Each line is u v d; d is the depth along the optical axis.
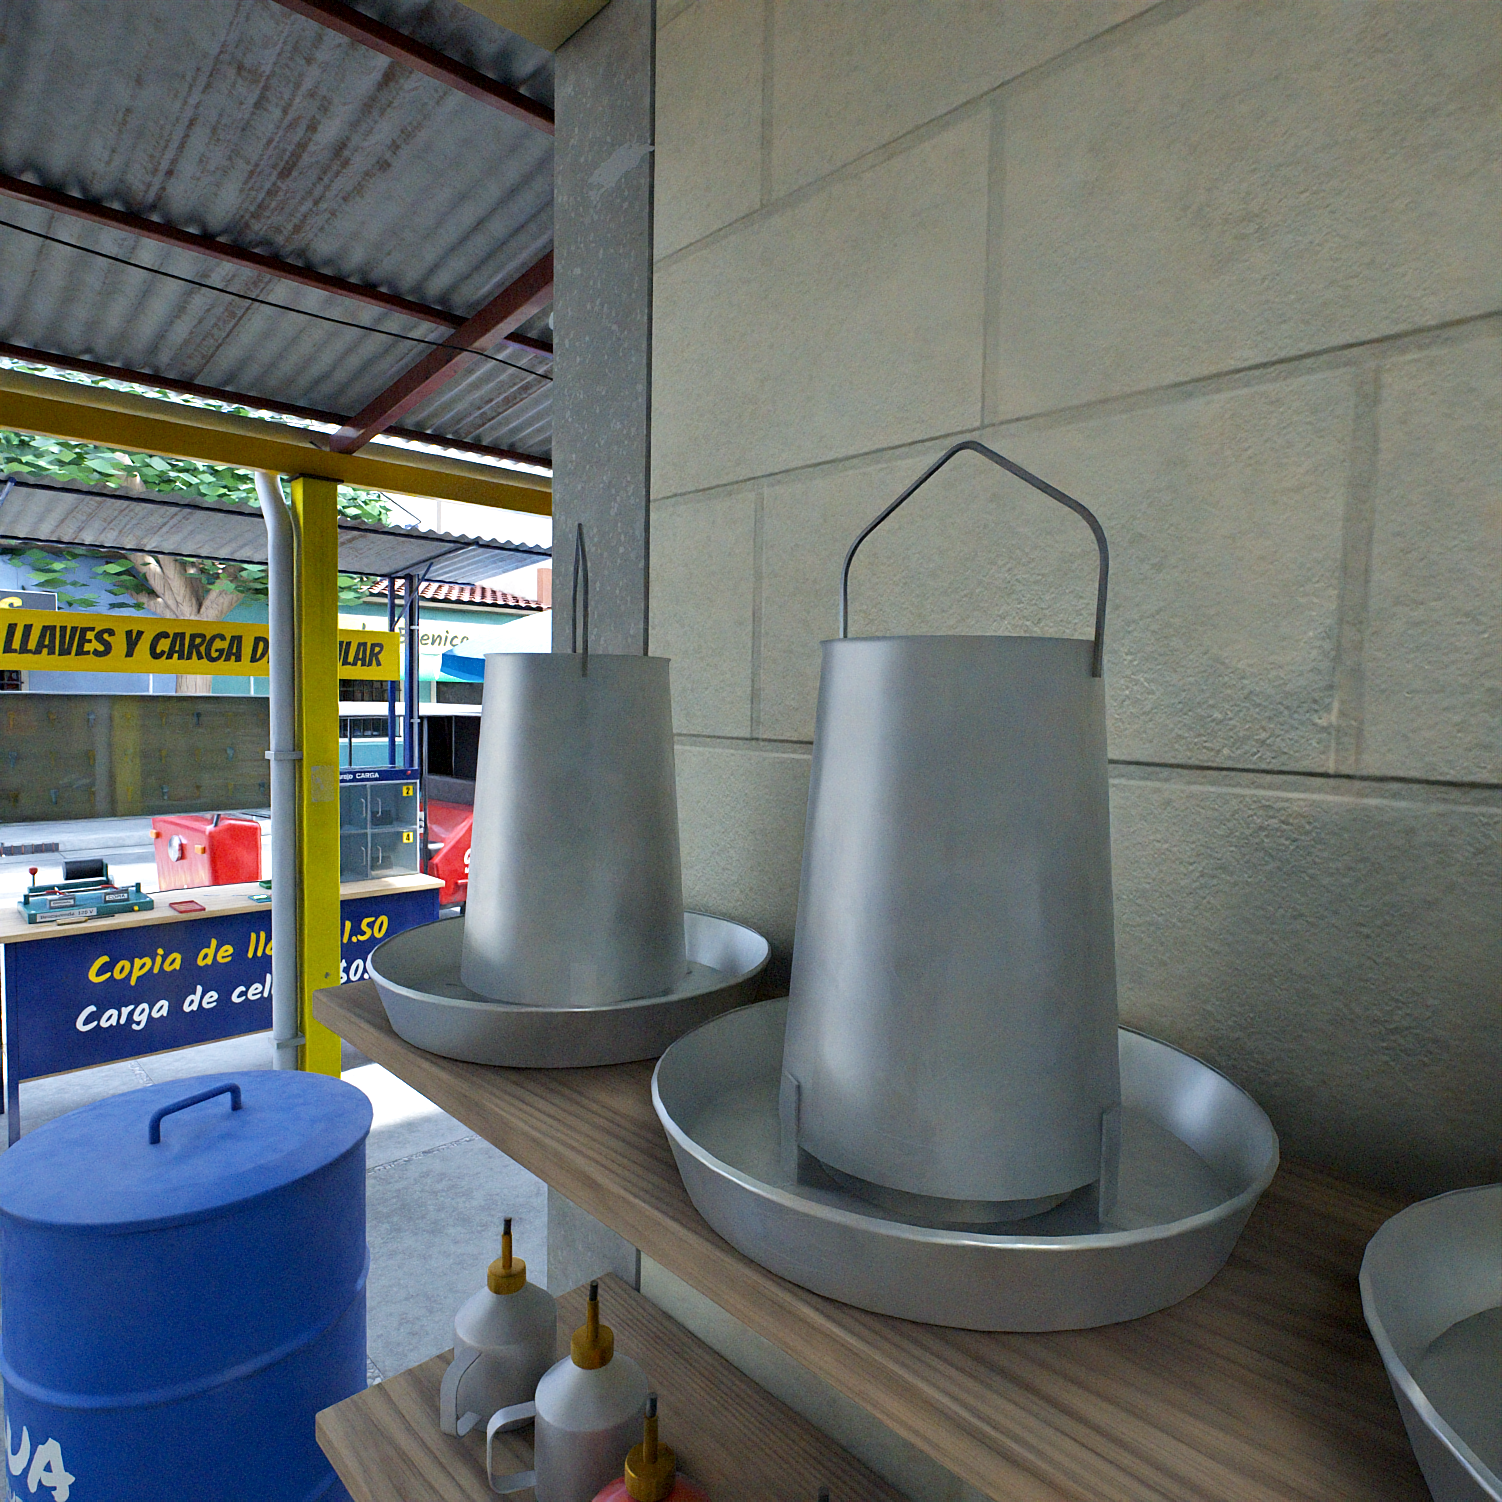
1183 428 0.500
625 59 0.837
